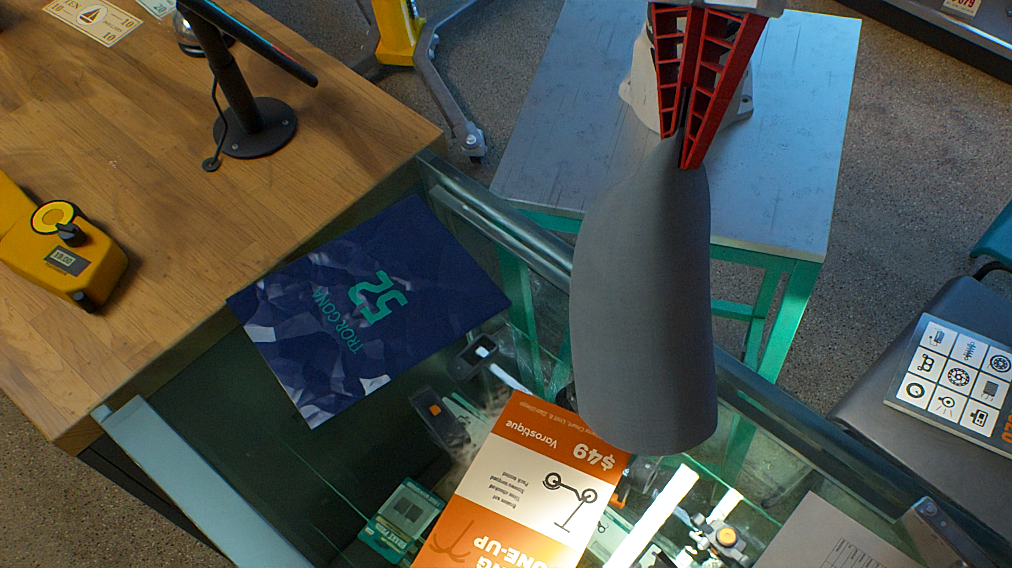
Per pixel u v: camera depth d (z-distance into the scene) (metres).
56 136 1.006
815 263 0.931
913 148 2.177
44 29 1.101
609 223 0.381
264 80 1.038
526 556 0.703
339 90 1.025
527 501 0.726
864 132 2.210
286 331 0.822
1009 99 2.246
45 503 1.797
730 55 0.302
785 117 1.014
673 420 0.408
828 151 0.985
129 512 1.780
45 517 1.782
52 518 1.780
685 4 0.304
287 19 2.516
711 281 2.003
